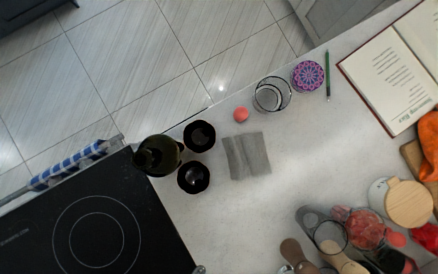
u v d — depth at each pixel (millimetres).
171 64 1613
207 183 630
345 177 675
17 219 671
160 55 1616
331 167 676
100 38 1621
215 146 679
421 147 656
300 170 676
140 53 1617
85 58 1615
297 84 651
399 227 670
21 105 1603
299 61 688
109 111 1601
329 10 1236
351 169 676
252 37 1621
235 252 667
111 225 670
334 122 681
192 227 670
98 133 1596
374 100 671
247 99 684
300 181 675
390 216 592
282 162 677
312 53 689
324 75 686
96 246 668
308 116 682
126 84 1608
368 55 674
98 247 668
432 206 593
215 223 670
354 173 676
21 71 1612
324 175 675
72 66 1613
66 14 1626
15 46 1618
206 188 619
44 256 667
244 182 675
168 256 667
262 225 670
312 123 681
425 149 625
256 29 1622
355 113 682
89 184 675
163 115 1600
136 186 674
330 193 674
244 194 673
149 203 672
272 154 678
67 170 823
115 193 674
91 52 1617
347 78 683
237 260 667
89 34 1622
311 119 681
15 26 1504
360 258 667
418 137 671
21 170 1586
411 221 591
